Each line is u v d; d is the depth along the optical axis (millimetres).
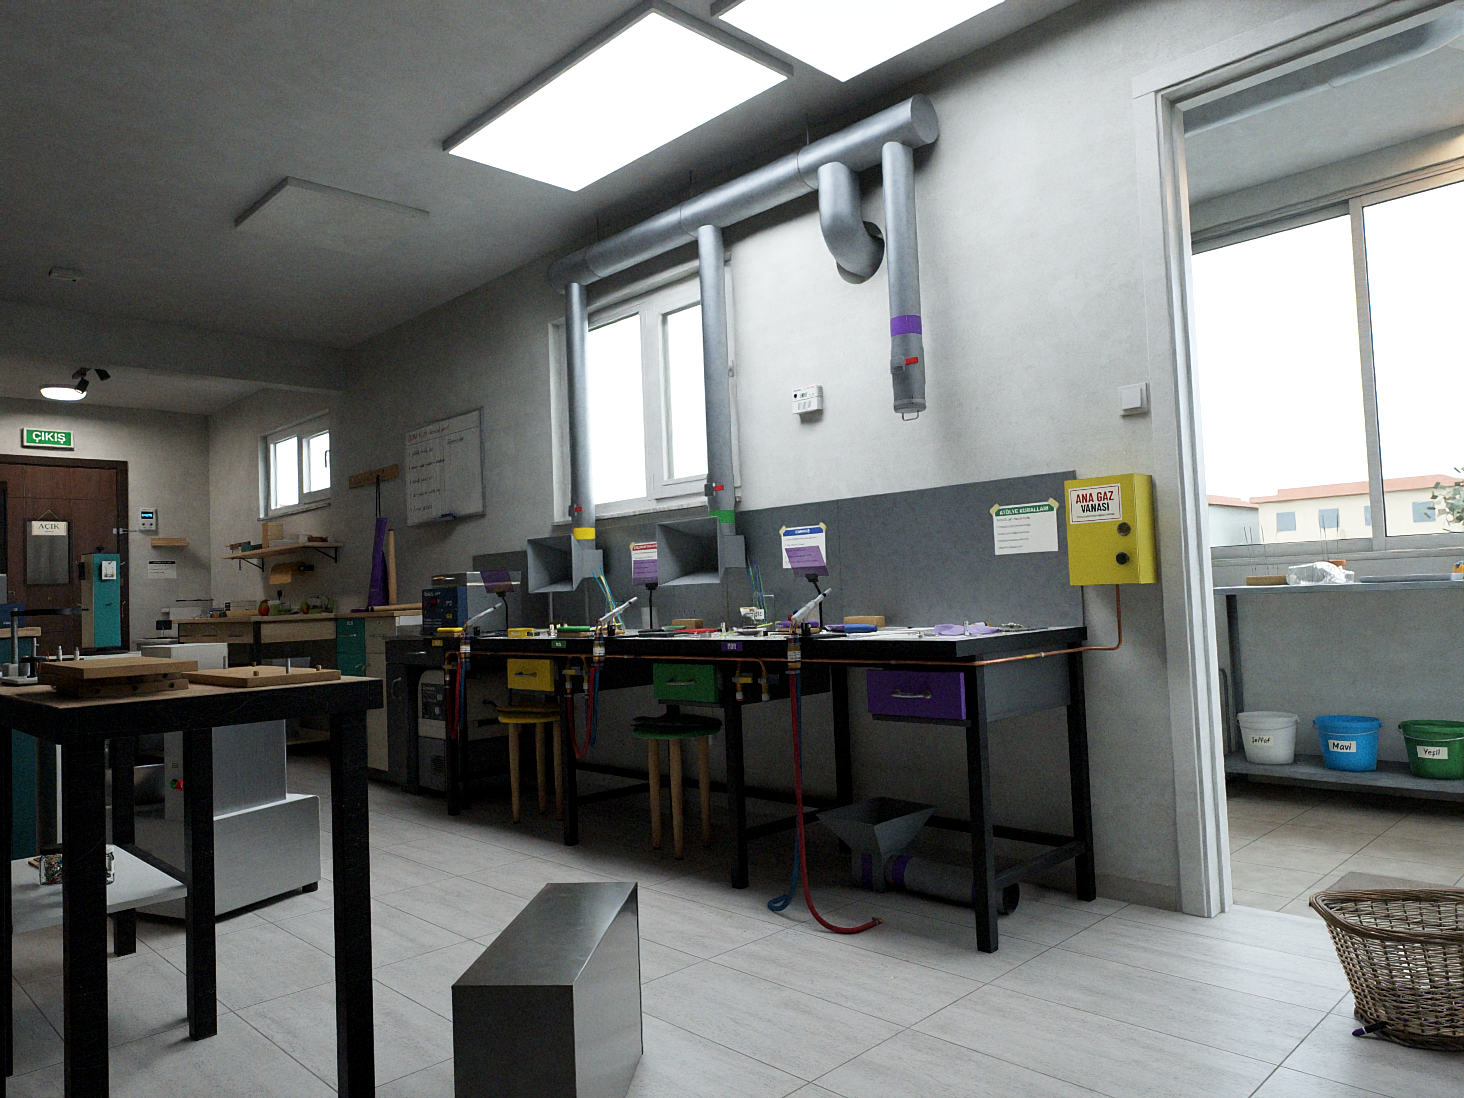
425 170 3941
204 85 3243
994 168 3172
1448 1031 1907
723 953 2576
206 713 1484
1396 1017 1954
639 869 3407
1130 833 2853
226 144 3656
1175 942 2524
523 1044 1515
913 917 2796
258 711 1535
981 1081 1858
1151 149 2805
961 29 3096
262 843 3131
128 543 8078
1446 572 3939
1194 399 2800
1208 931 2592
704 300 3910
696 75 3230
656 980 2413
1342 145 4057
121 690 1541
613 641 3436
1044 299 3048
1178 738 2746
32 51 3010
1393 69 3455
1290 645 4335
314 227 4378
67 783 1385
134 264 4854
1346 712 4183
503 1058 1516
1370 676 4122
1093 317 2937
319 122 3519
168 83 3222
